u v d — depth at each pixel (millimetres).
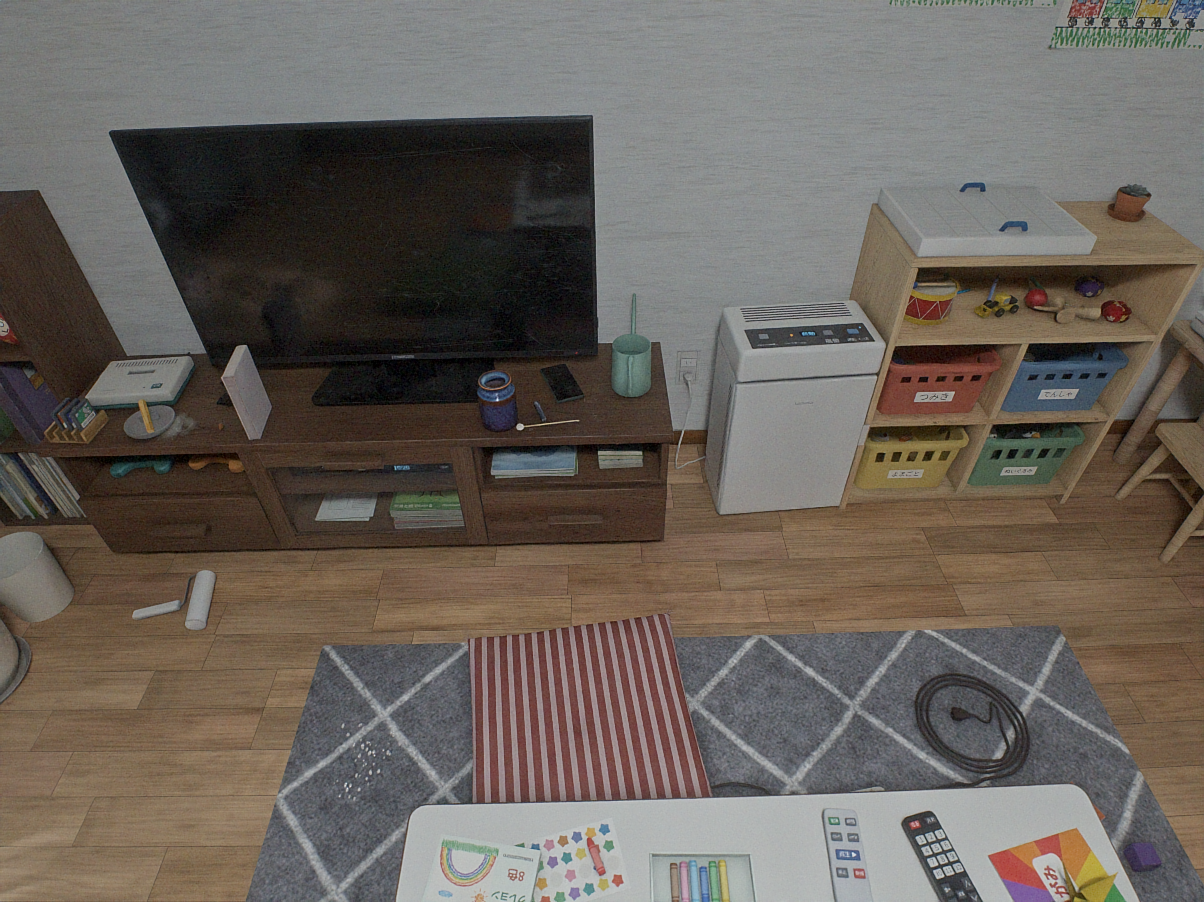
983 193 1769
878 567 1991
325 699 1708
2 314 1658
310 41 1570
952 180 1811
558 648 1726
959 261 1611
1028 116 1707
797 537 2078
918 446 2001
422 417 1777
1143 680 1715
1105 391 1946
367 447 1724
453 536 1954
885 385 1895
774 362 1752
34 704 1706
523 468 1850
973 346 1950
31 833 1482
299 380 1902
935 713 1659
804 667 1756
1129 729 1623
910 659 1767
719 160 1768
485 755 1539
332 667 1773
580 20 1556
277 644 1830
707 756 1593
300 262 1640
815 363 1766
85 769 1586
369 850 1453
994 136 1738
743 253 1938
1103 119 1713
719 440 2026
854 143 1745
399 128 1447
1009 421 1935
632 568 2002
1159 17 1559
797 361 1757
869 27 1574
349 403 1808
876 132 1728
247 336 1769
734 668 1757
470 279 1679
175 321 2040
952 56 1616
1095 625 1836
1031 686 1705
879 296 1806
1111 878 987
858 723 1644
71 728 1660
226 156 1474
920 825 1065
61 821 1501
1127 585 1929
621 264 1953
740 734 1630
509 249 1630
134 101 1641
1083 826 1079
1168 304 1715
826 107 1688
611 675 1671
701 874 1029
